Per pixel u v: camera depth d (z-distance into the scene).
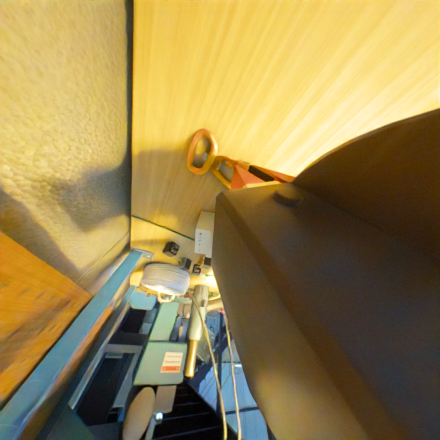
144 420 0.410
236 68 0.081
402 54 0.072
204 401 2.975
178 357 0.558
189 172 0.137
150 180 0.149
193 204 0.172
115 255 0.278
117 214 0.198
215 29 0.071
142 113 0.102
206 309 0.436
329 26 0.067
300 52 0.074
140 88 0.091
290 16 0.066
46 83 0.065
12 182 0.071
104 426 1.003
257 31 0.070
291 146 0.110
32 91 0.062
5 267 0.068
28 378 0.136
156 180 0.149
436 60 0.072
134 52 0.080
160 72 0.085
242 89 0.087
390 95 0.083
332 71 0.078
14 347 0.103
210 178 0.140
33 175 0.078
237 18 0.068
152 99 0.095
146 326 6.432
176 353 0.563
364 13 0.064
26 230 0.089
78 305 0.175
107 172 0.135
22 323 0.098
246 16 0.067
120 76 0.098
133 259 0.274
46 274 0.097
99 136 0.106
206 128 0.106
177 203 0.173
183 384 4.095
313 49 0.073
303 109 0.092
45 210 0.094
